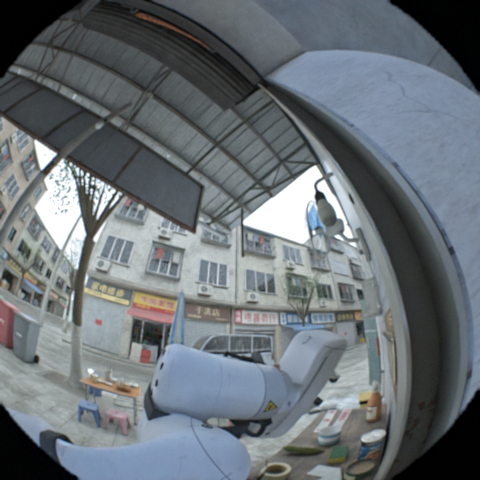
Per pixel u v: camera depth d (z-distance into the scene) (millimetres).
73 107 920
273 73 617
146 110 1658
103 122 881
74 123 943
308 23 572
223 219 3210
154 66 1236
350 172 198
